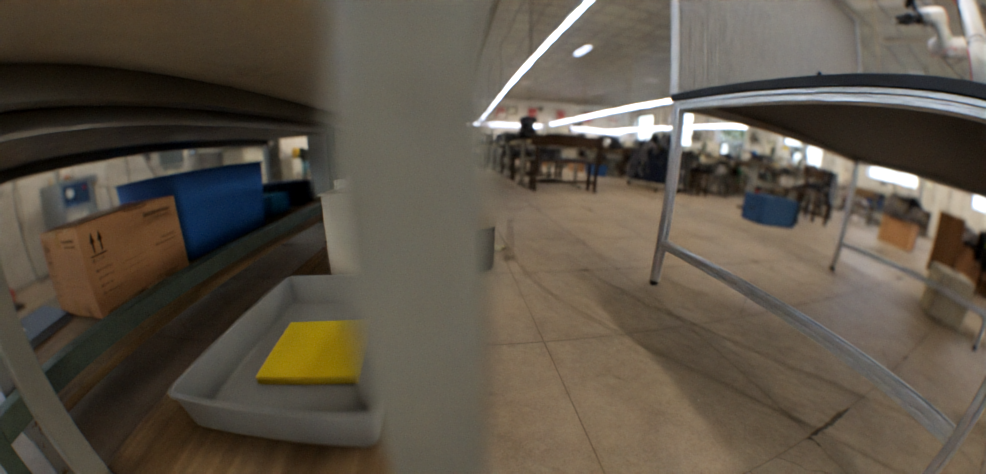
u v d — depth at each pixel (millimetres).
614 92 14442
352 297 78
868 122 521
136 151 858
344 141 65
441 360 88
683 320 1008
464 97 64
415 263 77
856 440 379
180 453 249
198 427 297
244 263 853
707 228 2447
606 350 865
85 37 108
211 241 958
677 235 2167
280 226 944
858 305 980
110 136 532
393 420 95
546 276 1399
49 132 181
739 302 1117
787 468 400
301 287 648
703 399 641
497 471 507
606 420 616
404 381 89
